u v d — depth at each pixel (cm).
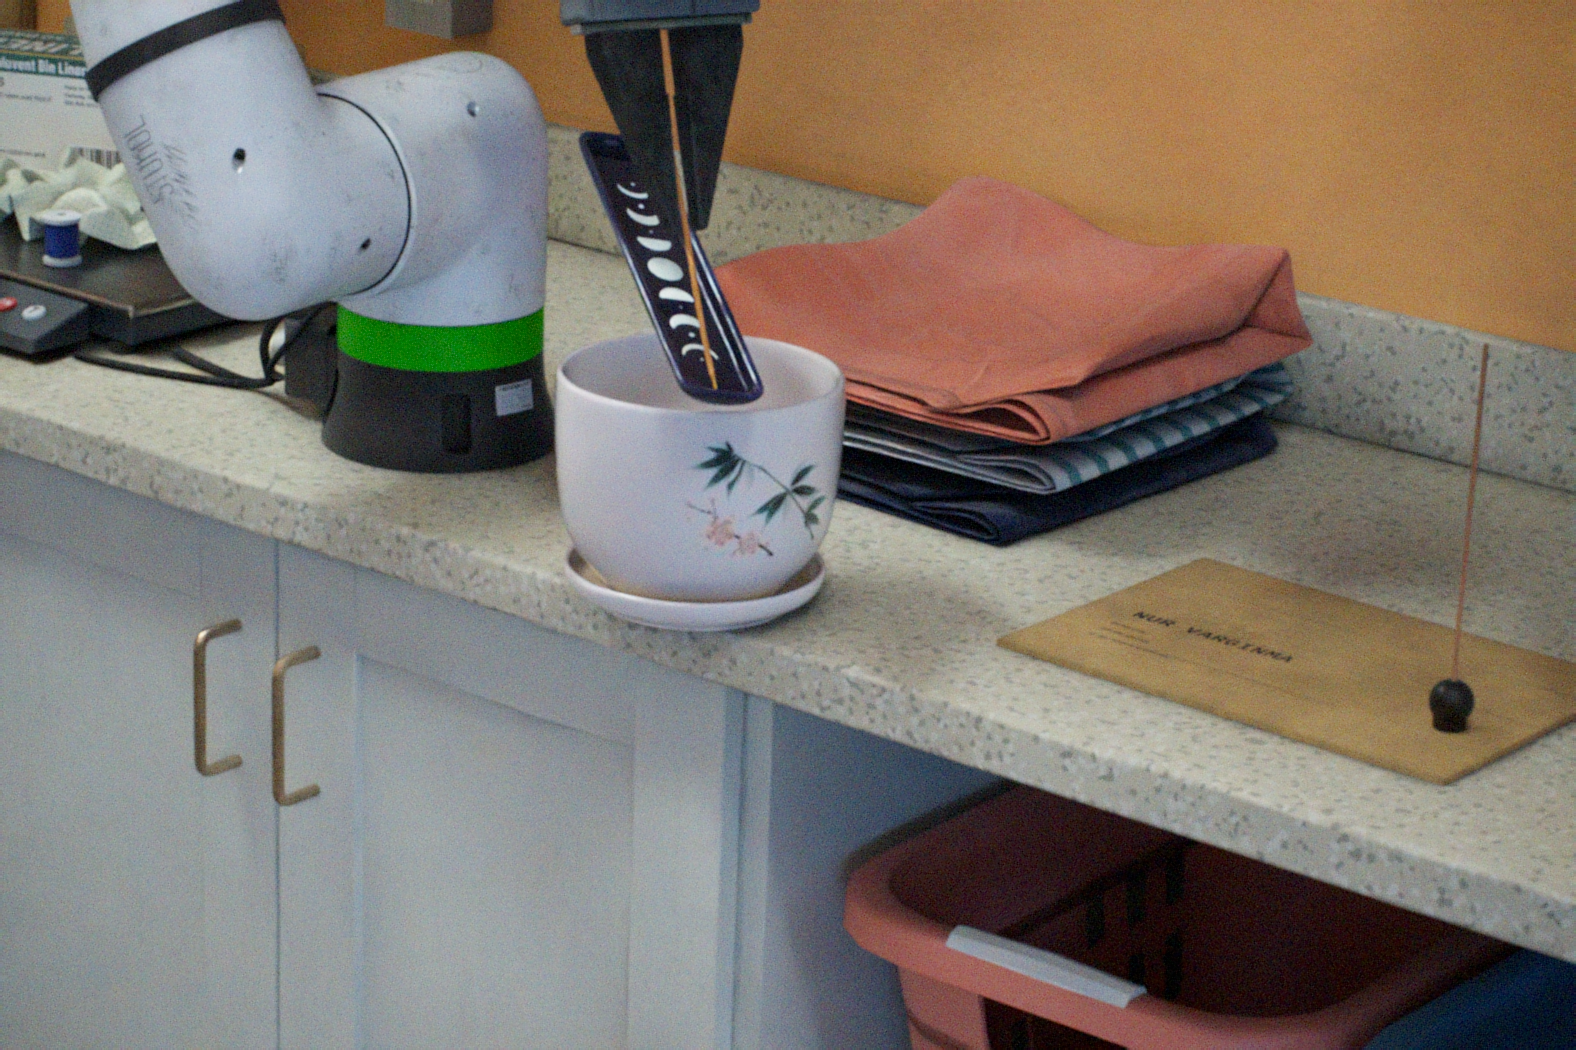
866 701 221.4
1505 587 239.8
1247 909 269.6
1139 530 247.5
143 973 274.5
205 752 258.6
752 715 234.3
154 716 267.5
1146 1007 222.2
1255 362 257.2
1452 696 213.9
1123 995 223.0
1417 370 263.5
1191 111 272.5
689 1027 240.7
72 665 271.9
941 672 222.0
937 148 287.1
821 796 239.2
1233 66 269.5
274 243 234.0
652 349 235.0
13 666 276.0
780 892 238.1
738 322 256.0
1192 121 272.6
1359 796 206.8
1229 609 232.6
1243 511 252.0
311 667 255.1
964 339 257.2
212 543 258.5
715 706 233.3
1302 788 207.6
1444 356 261.9
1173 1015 221.3
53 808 276.8
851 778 241.3
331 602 252.5
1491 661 225.9
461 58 252.9
